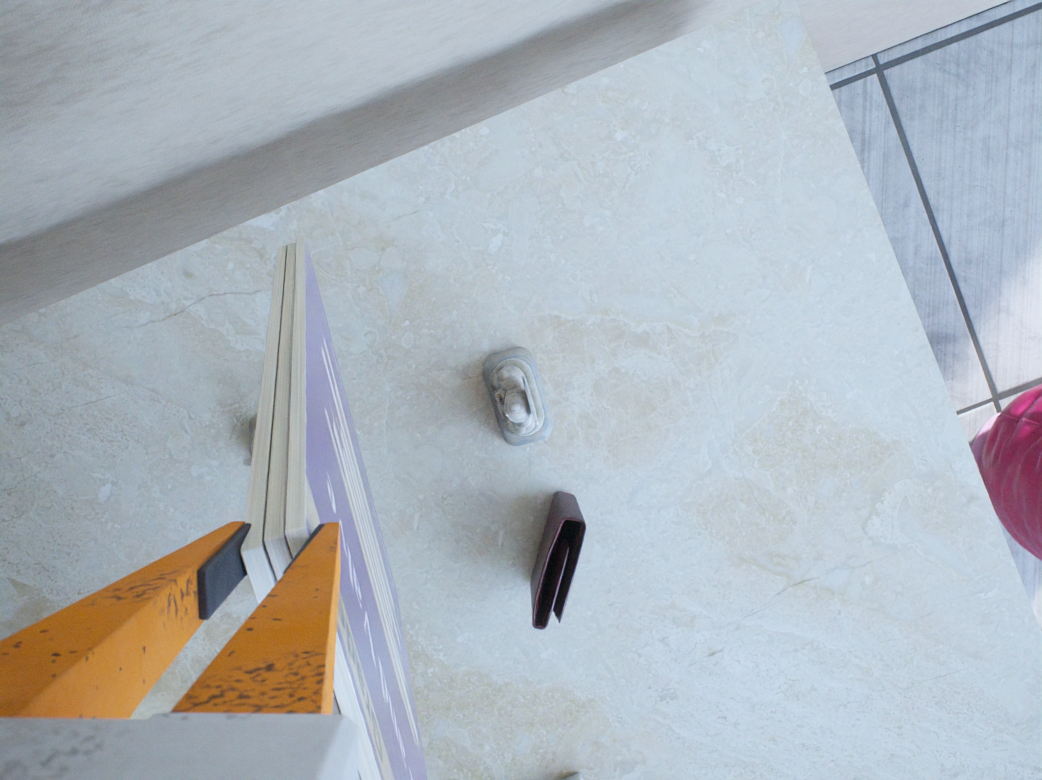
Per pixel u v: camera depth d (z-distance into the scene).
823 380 0.745
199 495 0.744
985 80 1.545
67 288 0.988
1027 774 0.769
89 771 0.081
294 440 0.240
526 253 0.735
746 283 0.739
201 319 0.734
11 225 0.715
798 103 0.730
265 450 0.243
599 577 0.753
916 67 1.542
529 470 0.746
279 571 0.203
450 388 0.741
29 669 0.127
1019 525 1.356
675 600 0.755
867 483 0.751
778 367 0.743
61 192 0.685
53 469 0.741
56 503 0.743
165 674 0.753
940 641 0.760
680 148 0.731
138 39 0.495
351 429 0.478
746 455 0.748
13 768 0.081
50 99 0.526
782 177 0.733
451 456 0.745
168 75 0.555
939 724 0.765
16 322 0.733
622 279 0.737
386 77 0.711
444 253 0.734
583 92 0.727
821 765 0.766
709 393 0.744
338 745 0.087
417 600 0.752
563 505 0.685
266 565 0.200
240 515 0.745
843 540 0.754
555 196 0.732
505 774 0.763
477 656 0.756
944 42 1.541
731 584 0.755
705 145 0.731
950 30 1.538
